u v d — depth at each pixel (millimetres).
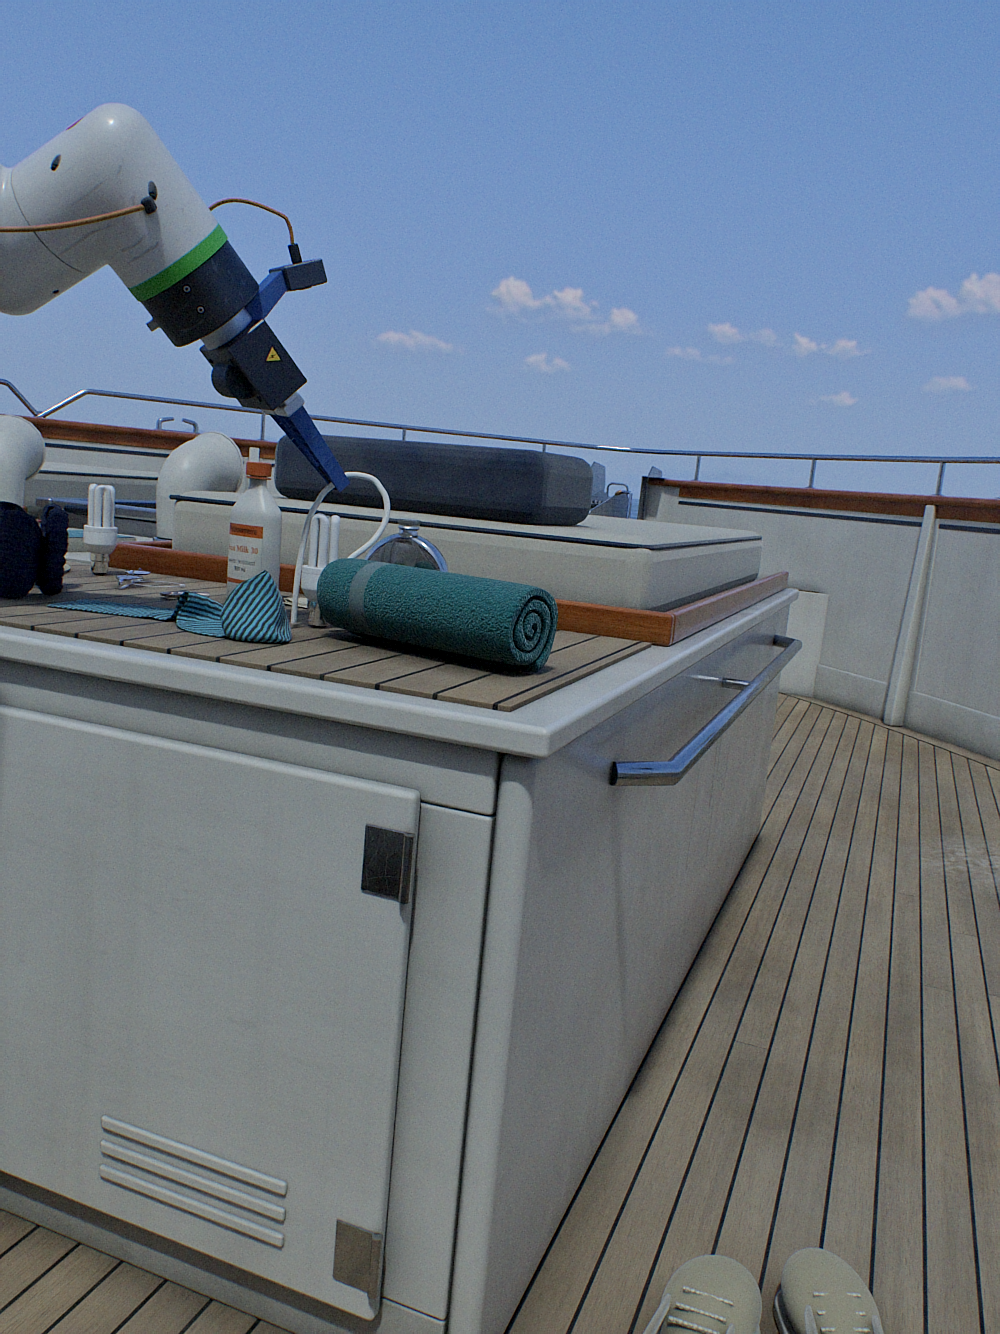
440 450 1465
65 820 957
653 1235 1126
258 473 1263
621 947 1210
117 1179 981
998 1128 1388
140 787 921
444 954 850
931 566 3943
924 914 2127
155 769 913
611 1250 1098
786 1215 1178
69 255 938
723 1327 937
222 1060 924
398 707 824
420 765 838
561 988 980
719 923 1985
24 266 940
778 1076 1466
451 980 851
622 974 1238
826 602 4462
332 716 846
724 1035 1566
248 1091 917
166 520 1872
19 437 2060
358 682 872
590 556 1357
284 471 1590
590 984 1089
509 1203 919
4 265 937
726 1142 1303
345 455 1535
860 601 4293
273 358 1013
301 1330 951
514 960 835
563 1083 1041
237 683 875
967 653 3767
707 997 1682
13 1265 1006
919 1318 1043
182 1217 963
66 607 1111
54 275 954
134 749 918
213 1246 953
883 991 1761
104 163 888
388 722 828
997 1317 1054
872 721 4110
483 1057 848
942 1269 1115
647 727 1169
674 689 1284
